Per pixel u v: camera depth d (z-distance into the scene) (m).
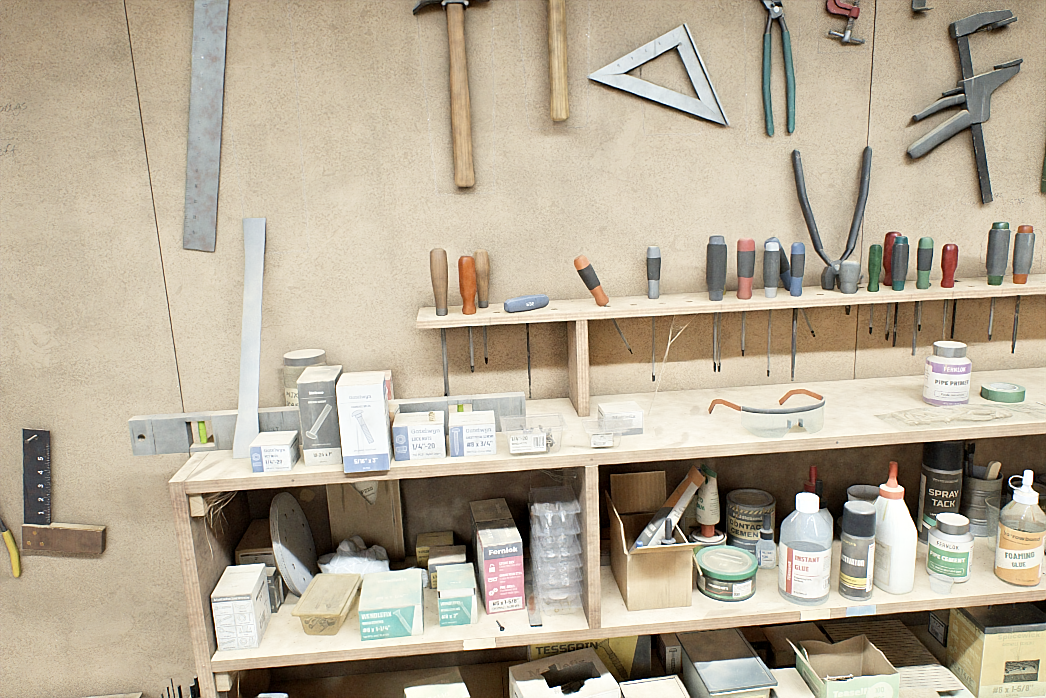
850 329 1.435
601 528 1.458
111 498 1.387
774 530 1.489
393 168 1.303
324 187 1.300
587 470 1.138
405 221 1.324
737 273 1.302
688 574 1.232
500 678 1.466
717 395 1.388
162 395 1.354
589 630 1.199
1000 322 1.457
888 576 1.252
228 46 1.240
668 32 1.279
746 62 1.313
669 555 1.222
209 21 1.225
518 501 1.443
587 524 1.157
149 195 1.279
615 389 1.422
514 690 1.308
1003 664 1.341
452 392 1.397
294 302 1.338
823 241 1.394
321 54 1.254
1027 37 1.344
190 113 1.252
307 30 1.244
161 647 1.459
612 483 1.347
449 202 1.323
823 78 1.330
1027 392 1.331
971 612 1.364
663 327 1.404
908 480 1.502
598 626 1.196
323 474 1.106
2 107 1.232
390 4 1.246
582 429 1.238
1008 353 1.472
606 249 1.364
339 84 1.266
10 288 1.293
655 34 1.291
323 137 1.282
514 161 1.317
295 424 1.211
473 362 1.297
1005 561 1.267
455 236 1.336
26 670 1.446
